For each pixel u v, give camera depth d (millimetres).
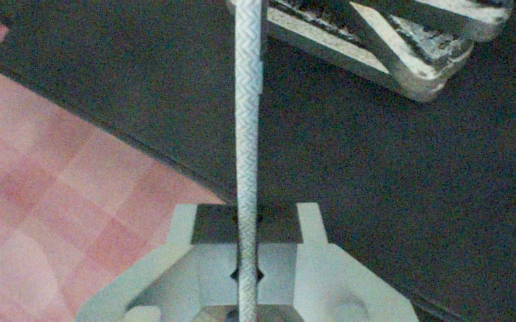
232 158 157
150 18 166
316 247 85
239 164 83
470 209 156
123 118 159
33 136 185
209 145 158
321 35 157
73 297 173
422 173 158
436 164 158
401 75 145
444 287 151
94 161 184
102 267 176
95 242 177
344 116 161
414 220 155
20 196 180
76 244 177
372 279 76
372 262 152
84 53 163
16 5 176
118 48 164
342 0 148
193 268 86
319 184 156
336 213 154
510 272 152
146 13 167
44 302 173
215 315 175
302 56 165
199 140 158
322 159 158
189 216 94
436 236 154
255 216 94
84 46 164
